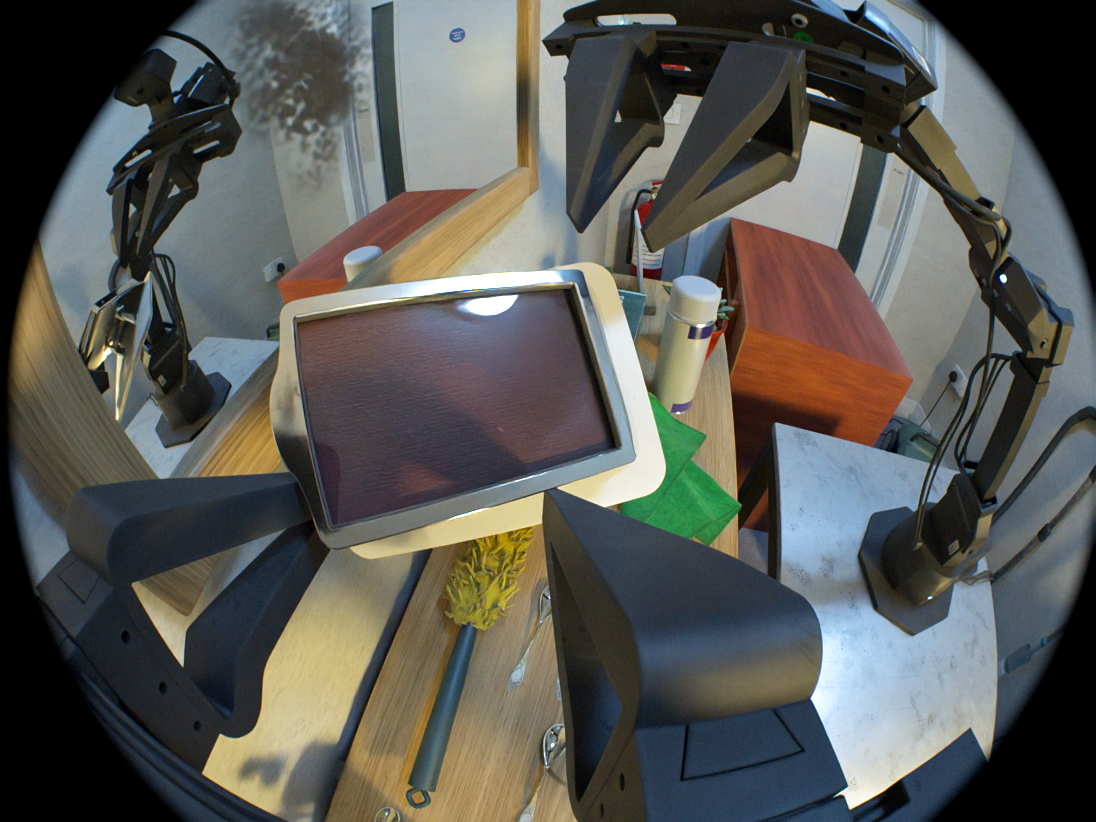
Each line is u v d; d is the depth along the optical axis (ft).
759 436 3.478
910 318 4.635
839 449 1.918
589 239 4.015
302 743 0.743
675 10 0.333
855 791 0.723
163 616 0.401
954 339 4.459
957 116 2.228
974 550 0.957
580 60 0.344
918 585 1.176
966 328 4.108
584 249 3.835
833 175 3.963
